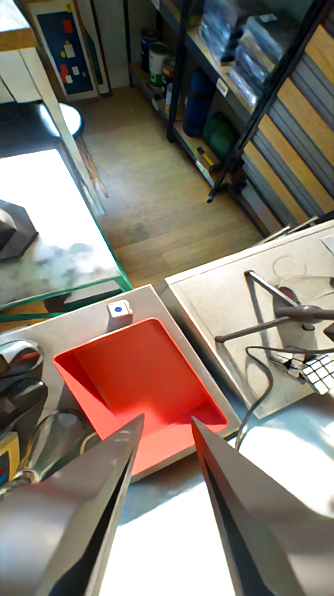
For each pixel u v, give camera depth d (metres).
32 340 0.242
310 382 0.211
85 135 1.185
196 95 0.898
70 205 0.345
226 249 1.159
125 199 1.145
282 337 0.274
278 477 0.188
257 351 0.268
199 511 0.184
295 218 0.761
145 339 0.252
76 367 0.223
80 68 1.064
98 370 0.241
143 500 0.215
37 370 0.237
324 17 0.432
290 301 0.208
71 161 1.149
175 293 0.269
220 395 0.254
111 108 1.233
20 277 0.317
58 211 0.341
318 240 0.305
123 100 1.252
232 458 0.055
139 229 1.125
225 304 0.274
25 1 0.815
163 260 1.110
